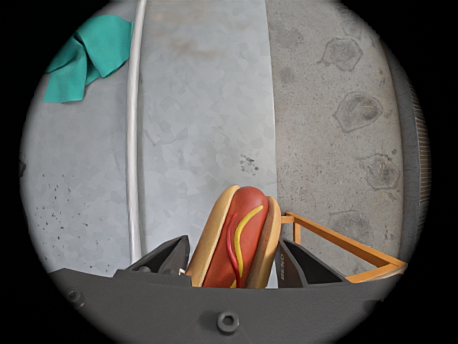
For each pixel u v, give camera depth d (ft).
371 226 4.038
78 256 0.796
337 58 4.024
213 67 0.877
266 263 0.304
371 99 4.099
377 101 4.119
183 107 0.860
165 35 0.856
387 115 4.144
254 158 0.890
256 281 0.296
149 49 0.847
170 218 0.846
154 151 0.844
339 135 3.979
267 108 0.900
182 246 0.322
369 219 4.034
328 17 4.042
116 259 0.816
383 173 4.094
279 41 3.880
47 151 0.789
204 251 0.313
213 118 0.873
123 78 0.833
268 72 0.905
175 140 0.854
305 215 3.865
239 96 0.887
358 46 4.109
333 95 3.985
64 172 0.798
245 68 0.893
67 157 0.800
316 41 3.977
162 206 0.843
